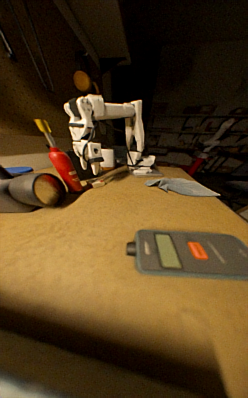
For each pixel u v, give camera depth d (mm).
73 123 179
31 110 346
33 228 154
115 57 644
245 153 2005
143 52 1688
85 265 112
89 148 195
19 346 55
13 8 261
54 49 374
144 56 1766
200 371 63
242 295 96
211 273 90
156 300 90
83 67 525
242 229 173
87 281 100
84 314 81
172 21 1238
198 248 109
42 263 112
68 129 517
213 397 57
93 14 428
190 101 1954
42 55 321
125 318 80
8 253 120
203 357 67
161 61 1654
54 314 80
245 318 83
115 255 124
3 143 312
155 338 73
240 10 1105
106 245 135
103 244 136
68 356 55
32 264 111
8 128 300
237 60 1533
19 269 106
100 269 110
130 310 84
